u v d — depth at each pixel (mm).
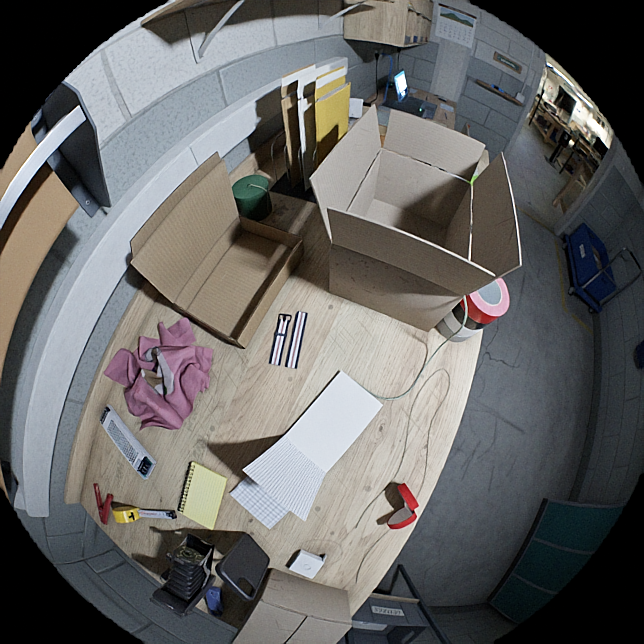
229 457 416
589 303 1332
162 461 408
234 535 360
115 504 360
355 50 717
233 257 555
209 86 349
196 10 133
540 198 1941
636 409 558
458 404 436
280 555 347
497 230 292
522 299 1490
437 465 399
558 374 1283
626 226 818
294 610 222
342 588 315
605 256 1207
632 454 413
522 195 1921
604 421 920
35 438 210
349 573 329
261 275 536
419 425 428
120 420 428
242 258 552
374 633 517
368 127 367
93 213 287
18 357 200
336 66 620
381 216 586
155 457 410
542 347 1360
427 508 1085
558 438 1124
